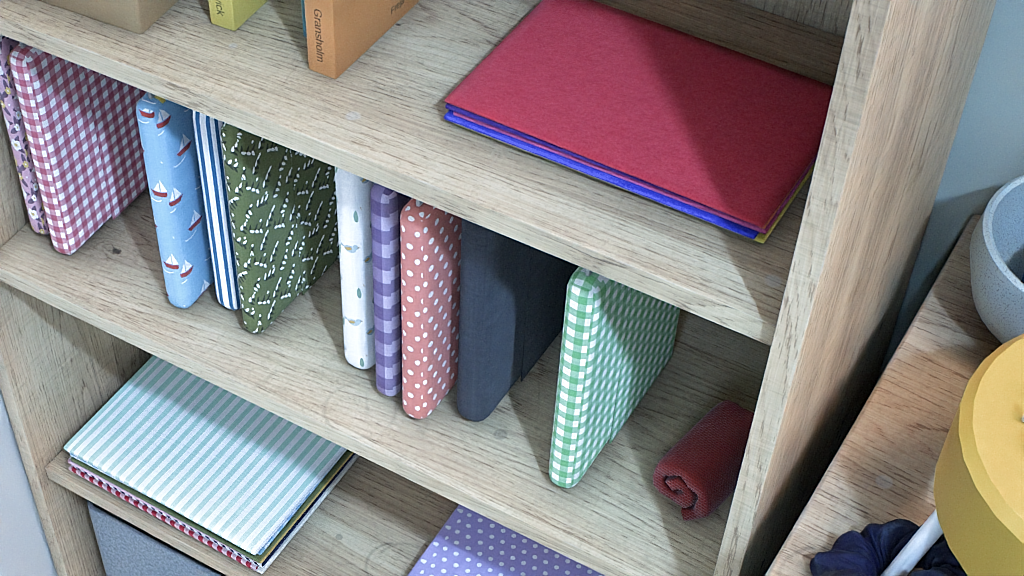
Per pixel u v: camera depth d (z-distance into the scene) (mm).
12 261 1443
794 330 906
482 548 1548
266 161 1229
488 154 1038
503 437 1279
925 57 870
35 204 1417
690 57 1054
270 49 1123
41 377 1607
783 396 948
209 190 1264
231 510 1574
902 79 835
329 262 1395
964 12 925
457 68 1096
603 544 1208
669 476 1203
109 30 1150
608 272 982
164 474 1607
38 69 1271
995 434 831
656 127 1012
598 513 1226
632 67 1051
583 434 1180
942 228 1202
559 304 1301
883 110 824
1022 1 1034
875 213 943
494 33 1118
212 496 1586
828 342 995
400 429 1291
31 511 1753
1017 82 1078
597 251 976
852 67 762
